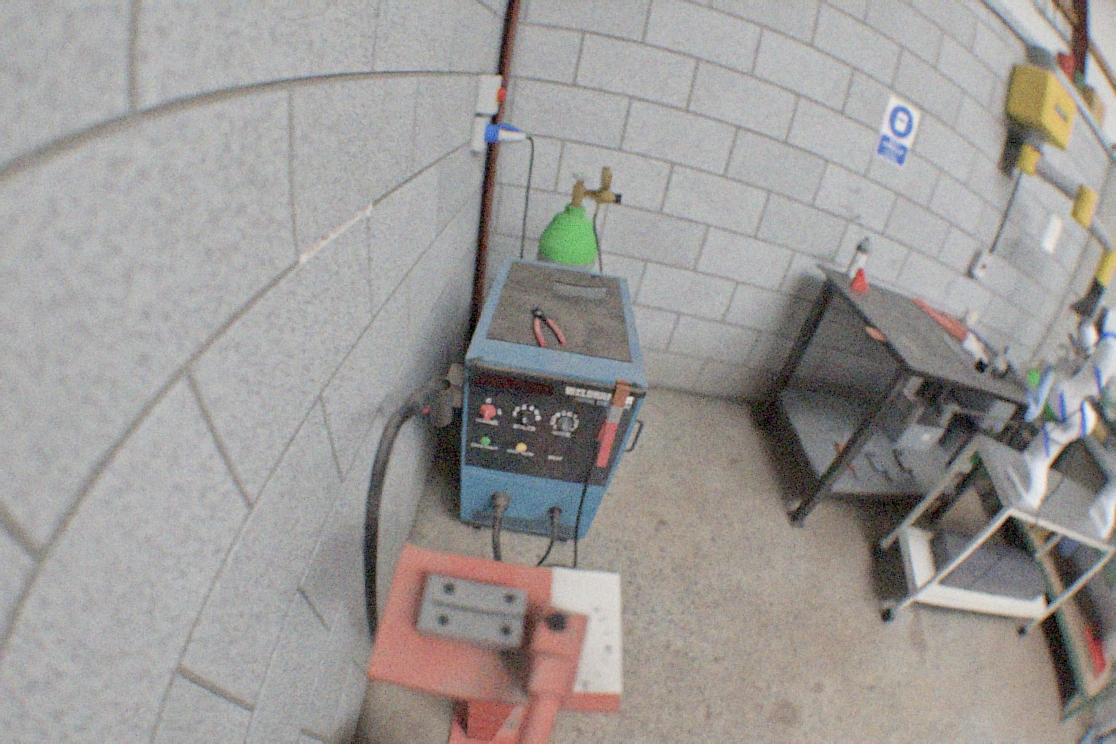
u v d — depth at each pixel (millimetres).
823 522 1686
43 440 154
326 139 484
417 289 1093
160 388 284
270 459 496
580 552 1469
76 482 185
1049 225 1367
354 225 642
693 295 1979
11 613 94
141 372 258
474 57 1079
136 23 145
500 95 1257
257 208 384
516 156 1667
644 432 2015
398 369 1048
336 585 756
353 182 600
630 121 1548
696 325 2072
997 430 1639
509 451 1104
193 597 322
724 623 1285
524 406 1010
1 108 68
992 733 686
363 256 707
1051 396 789
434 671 347
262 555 477
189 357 321
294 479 569
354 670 866
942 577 1160
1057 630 977
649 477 1797
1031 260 1534
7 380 122
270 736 431
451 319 1625
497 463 1135
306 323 552
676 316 2052
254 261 403
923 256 1694
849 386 2215
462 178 1330
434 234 1147
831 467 1490
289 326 507
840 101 1359
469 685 342
